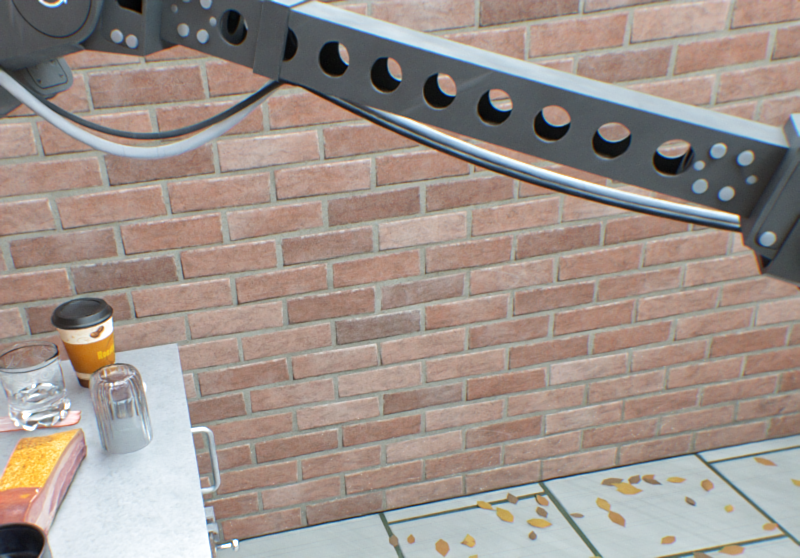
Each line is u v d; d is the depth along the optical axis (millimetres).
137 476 1003
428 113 398
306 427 2070
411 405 2111
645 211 425
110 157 1669
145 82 1621
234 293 1864
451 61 384
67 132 465
